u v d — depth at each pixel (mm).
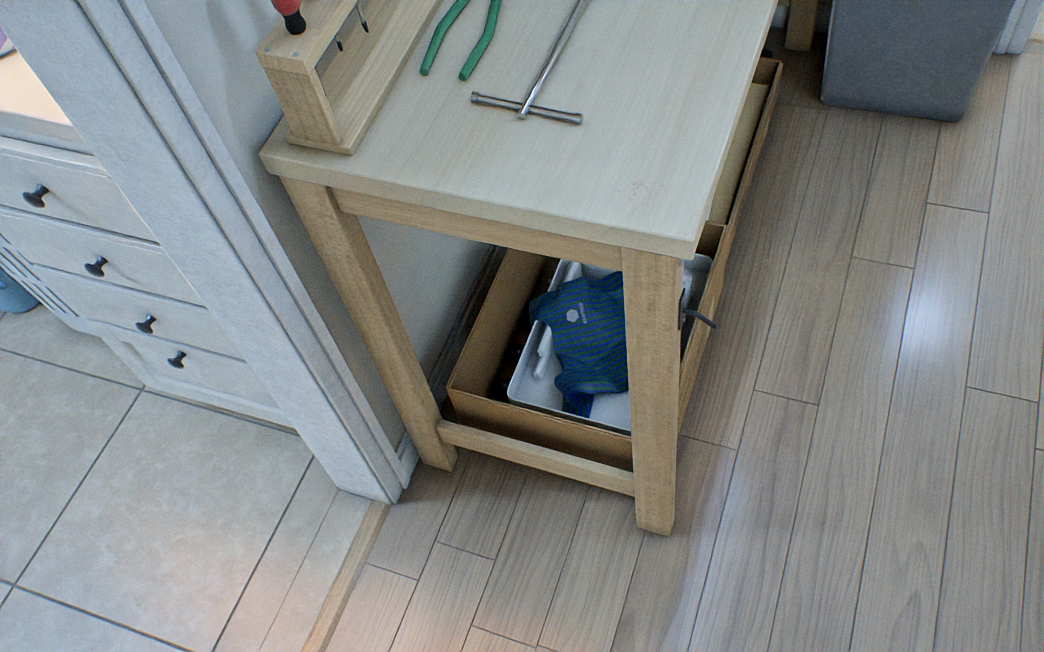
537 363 1780
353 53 1190
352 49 1194
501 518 1786
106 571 1835
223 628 1741
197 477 1924
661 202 1007
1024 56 2270
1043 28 2312
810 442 1794
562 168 1054
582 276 1916
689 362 1686
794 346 1912
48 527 1906
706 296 1721
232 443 1958
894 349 1879
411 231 1630
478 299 2004
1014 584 1605
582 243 1066
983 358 1844
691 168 1028
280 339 1326
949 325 1894
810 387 1856
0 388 2117
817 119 2247
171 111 982
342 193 1159
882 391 1832
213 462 1939
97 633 1768
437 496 1829
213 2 1021
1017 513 1670
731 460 1792
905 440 1770
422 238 1682
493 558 1745
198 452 1957
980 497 1693
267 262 1211
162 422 2010
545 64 1131
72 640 1767
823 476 1751
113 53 897
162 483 1927
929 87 2121
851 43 2091
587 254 1081
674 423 1373
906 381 1837
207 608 1766
